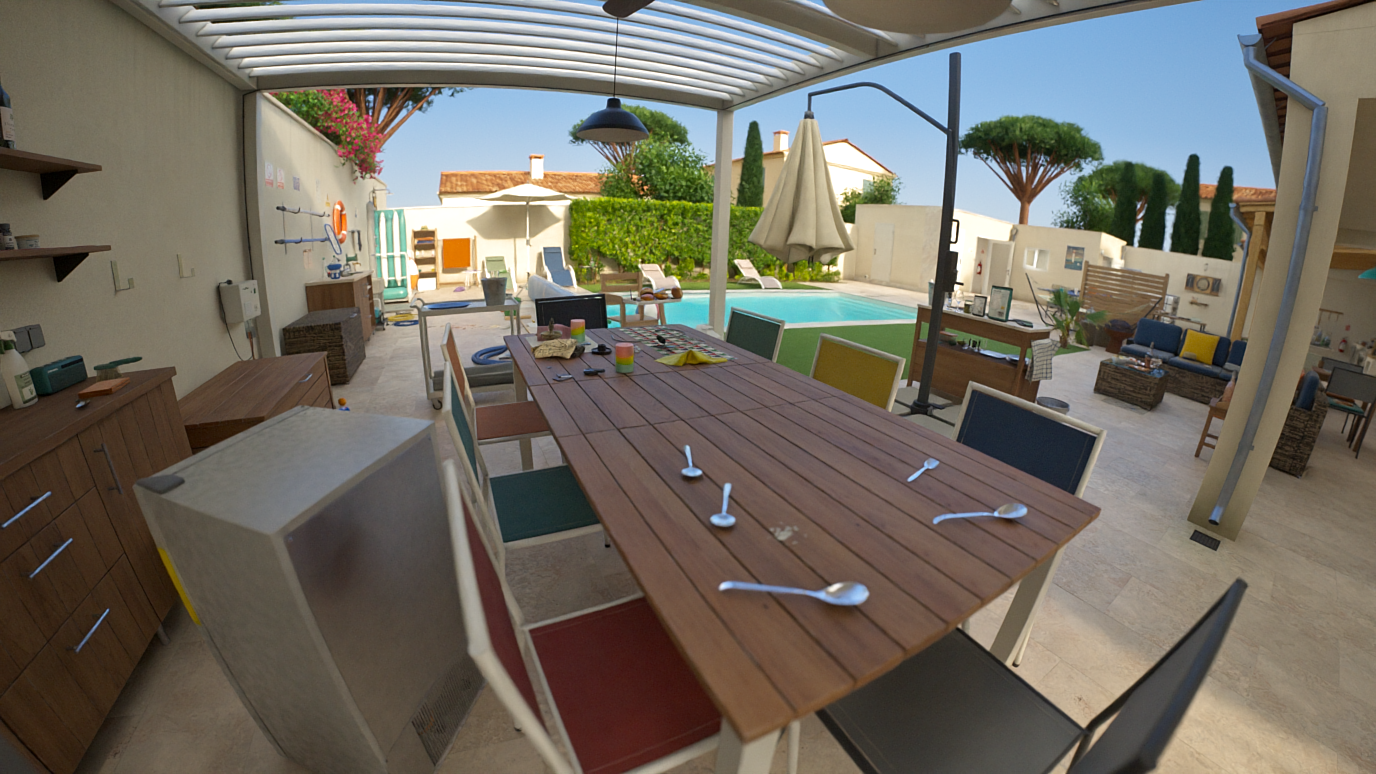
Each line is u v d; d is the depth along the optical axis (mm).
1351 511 1847
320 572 659
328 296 4409
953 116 2876
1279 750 759
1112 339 6903
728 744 584
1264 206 4280
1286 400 1527
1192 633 519
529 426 2052
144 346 1615
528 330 6091
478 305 3487
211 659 1074
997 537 822
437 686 994
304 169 4109
